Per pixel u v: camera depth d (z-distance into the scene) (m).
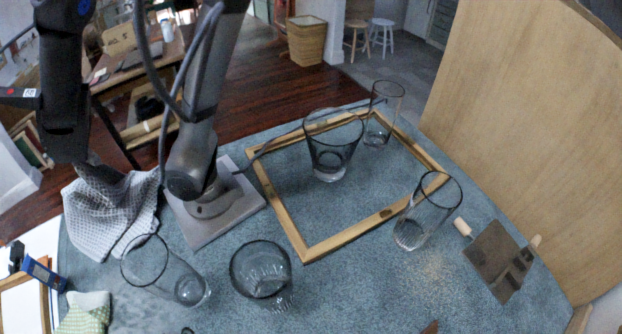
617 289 0.154
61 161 0.268
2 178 1.133
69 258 0.344
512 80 0.340
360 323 0.310
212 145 0.372
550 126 0.297
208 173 0.390
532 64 0.288
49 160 1.653
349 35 3.410
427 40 3.388
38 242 0.347
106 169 0.406
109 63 1.270
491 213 0.422
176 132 1.580
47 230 0.371
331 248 0.373
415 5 3.214
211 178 0.373
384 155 0.527
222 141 1.819
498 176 0.442
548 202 0.335
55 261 0.328
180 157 0.311
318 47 2.502
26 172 1.341
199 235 0.385
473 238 0.368
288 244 0.395
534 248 0.341
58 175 1.596
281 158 0.521
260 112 2.054
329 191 0.465
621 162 0.162
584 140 0.235
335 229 0.413
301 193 0.462
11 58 1.402
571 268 0.287
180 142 0.309
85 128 0.257
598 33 0.135
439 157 0.525
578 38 0.180
